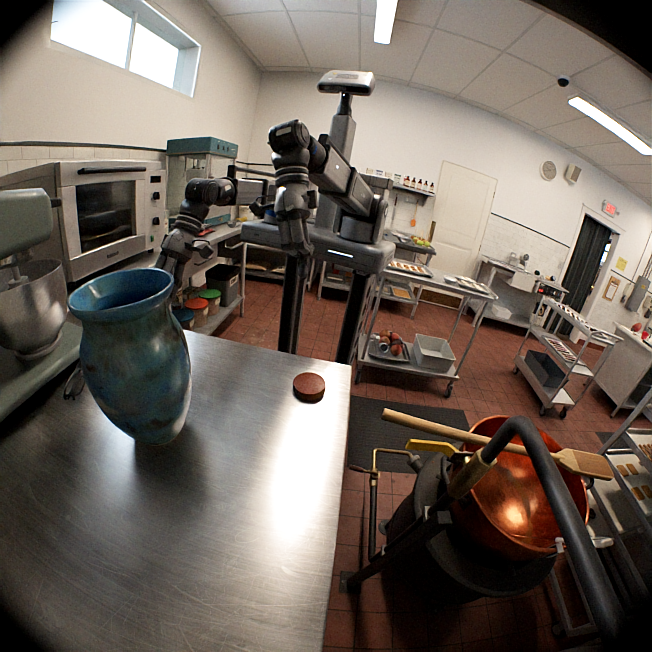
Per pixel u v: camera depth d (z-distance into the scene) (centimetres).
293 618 18.4
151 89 114.2
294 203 39.8
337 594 74.1
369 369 215.5
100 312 20.5
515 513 67.4
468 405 189.9
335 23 135.2
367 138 279.2
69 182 54.4
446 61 158.7
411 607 69.0
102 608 13.4
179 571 20.3
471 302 356.2
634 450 53.7
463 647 51.5
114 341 23.4
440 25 111.3
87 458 28.5
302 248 43.7
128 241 92.7
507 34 94.6
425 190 285.8
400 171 294.4
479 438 65.0
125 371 24.1
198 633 14.9
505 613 60.7
